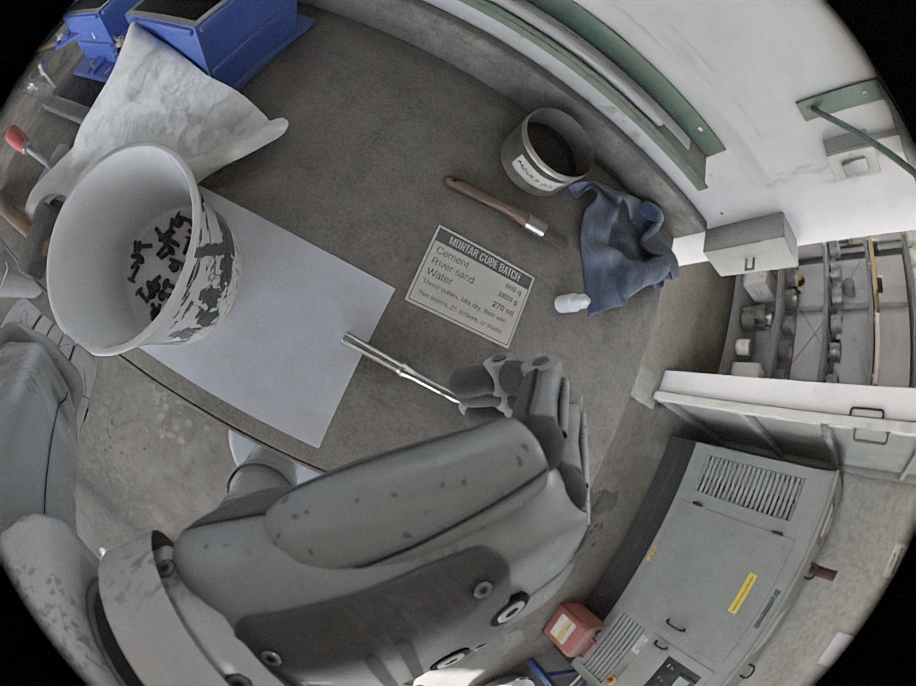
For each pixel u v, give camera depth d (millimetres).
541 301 482
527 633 1475
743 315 1825
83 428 839
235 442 952
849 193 228
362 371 407
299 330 384
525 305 474
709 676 674
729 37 197
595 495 1574
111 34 175
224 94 306
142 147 184
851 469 896
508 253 467
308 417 386
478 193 436
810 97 176
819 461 1149
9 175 176
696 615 983
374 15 373
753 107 262
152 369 323
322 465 391
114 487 879
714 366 1912
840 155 183
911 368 609
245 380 363
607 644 1274
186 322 261
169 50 214
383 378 415
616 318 528
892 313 852
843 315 1287
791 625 720
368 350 391
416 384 428
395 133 418
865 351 1051
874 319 831
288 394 379
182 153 319
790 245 370
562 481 54
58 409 72
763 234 402
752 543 967
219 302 315
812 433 953
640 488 1685
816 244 1610
